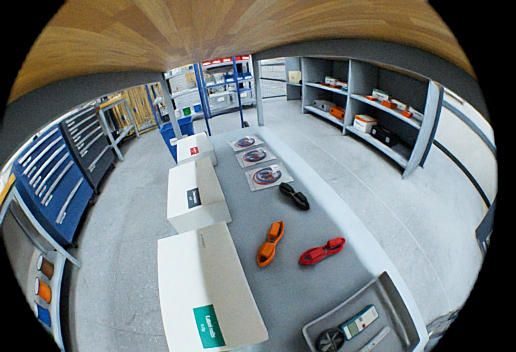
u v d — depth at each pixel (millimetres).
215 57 776
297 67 2588
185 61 630
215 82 2265
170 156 1638
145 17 87
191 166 658
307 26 220
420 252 438
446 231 393
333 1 83
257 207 598
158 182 1283
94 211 1058
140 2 52
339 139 1508
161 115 2326
